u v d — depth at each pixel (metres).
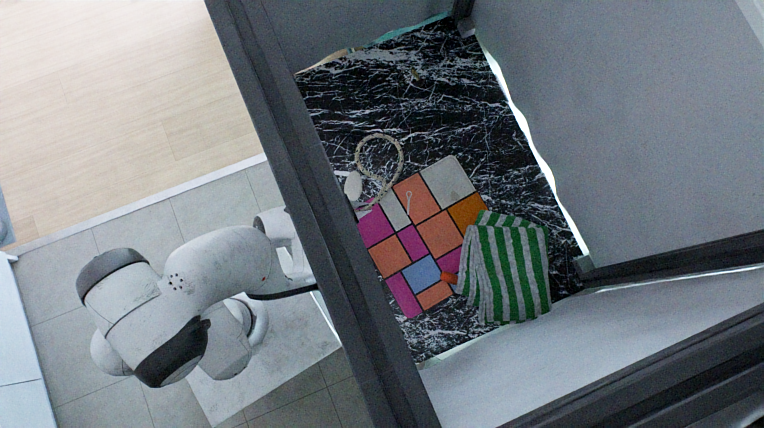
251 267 0.851
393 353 0.358
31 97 2.320
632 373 0.383
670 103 0.889
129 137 2.295
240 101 2.338
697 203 0.942
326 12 1.325
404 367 0.356
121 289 0.762
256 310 1.392
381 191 1.335
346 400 2.107
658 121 0.933
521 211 1.455
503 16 1.363
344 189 1.452
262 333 1.421
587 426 0.351
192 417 2.082
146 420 2.076
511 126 1.501
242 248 0.843
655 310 0.861
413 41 1.545
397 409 0.359
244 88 0.392
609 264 1.345
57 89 2.329
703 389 0.361
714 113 0.806
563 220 1.452
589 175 1.241
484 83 1.525
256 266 0.863
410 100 1.509
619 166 1.108
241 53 0.397
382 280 1.410
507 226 1.426
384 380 0.363
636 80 0.962
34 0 2.409
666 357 0.385
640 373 0.366
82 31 2.385
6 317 1.946
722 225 0.899
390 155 1.477
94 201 2.238
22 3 2.404
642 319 0.803
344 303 0.363
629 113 1.021
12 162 2.262
